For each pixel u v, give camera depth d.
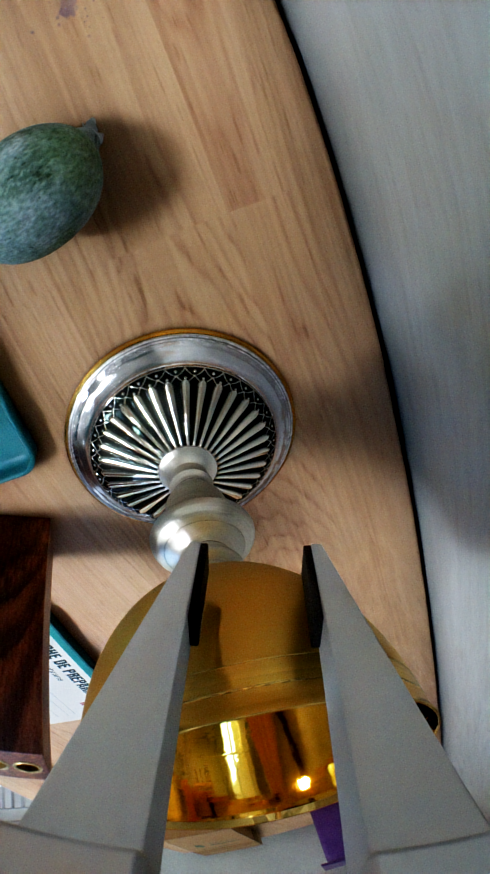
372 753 0.068
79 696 0.377
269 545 0.342
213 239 0.235
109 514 0.301
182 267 0.239
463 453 0.235
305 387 0.286
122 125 0.199
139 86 0.192
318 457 0.313
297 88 0.206
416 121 0.146
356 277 0.260
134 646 0.094
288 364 0.277
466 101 0.115
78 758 0.064
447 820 0.053
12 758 0.167
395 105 0.153
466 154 0.130
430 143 0.145
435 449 0.275
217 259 0.241
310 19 0.173
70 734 0.431
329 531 0.347
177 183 0.218
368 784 0.062
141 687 0.083
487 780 0.422
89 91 0.187
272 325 0.264
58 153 0.162
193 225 0.230
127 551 0.318
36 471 0.275
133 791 0.059
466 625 0.335
